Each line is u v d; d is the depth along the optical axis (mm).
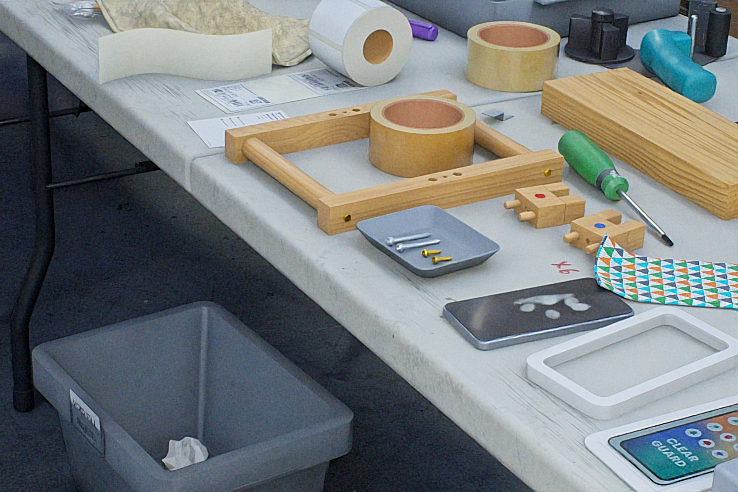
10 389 2669
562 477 1180
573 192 1607
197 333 2483
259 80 1851
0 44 4141
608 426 1227
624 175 1649
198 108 1770
